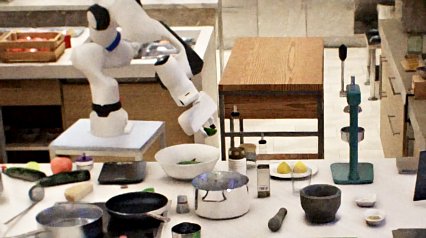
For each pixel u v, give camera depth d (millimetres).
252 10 9861
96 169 4071
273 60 5438
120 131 4373
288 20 9892
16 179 3979
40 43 5706
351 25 9908
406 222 3510
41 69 5722
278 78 5089
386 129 6446
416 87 4909
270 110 5081
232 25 9913
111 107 4325
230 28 9923
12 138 6128
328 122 7760
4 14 7664
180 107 5828
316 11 9861
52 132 6096
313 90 4999
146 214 3491
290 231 3455
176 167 3832
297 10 9858
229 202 3536
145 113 5841
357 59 9600
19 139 6108
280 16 9879
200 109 3801
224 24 9910
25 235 3257
